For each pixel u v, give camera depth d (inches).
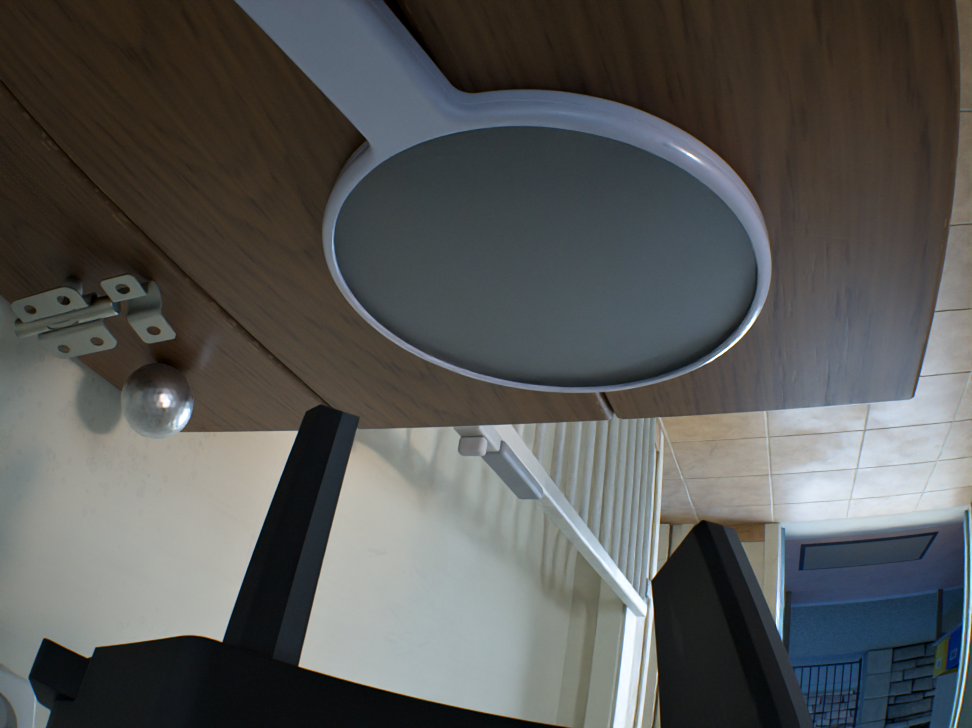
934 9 5.45
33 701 11.96
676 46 6.86
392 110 7.62
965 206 48.64
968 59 36.64
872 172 7.70
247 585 3.22
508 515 42.51
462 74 7.65
